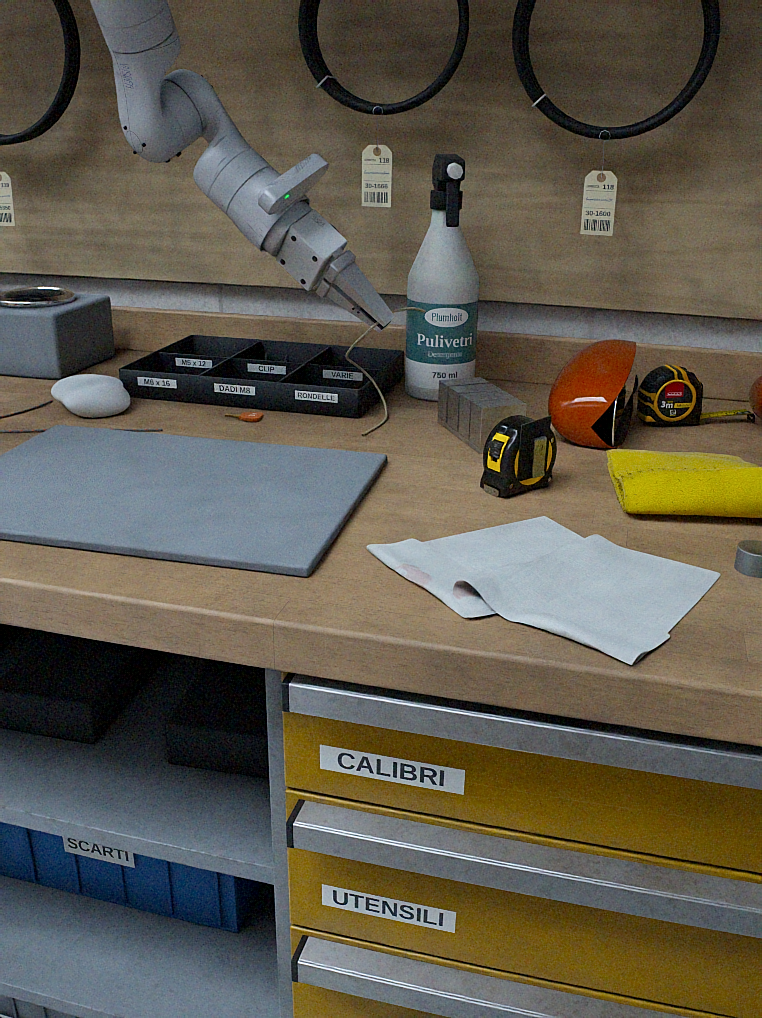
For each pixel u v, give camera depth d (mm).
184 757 952
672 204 1112
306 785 734
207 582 699
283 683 668
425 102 1141
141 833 868
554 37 1079
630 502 814
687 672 595
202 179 990
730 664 604
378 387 1130
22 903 1107
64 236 1328
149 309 1333
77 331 1225
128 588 688
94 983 1005
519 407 967
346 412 1073
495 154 1143
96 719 985
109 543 736
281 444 988
